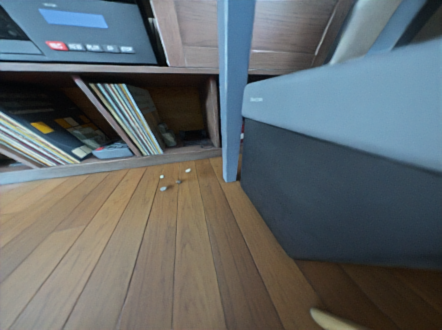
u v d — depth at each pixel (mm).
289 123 129
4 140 359
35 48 248
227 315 176
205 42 279
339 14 294
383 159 74
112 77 334
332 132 92
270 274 216
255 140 222
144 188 436
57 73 272
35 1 212
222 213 333
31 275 223
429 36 228
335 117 88
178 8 235
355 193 93
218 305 185
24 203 384
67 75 294
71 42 253
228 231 288
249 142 249
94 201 385
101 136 549
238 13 149
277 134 159
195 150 551
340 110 84
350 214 101
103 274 222
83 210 354
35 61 268
